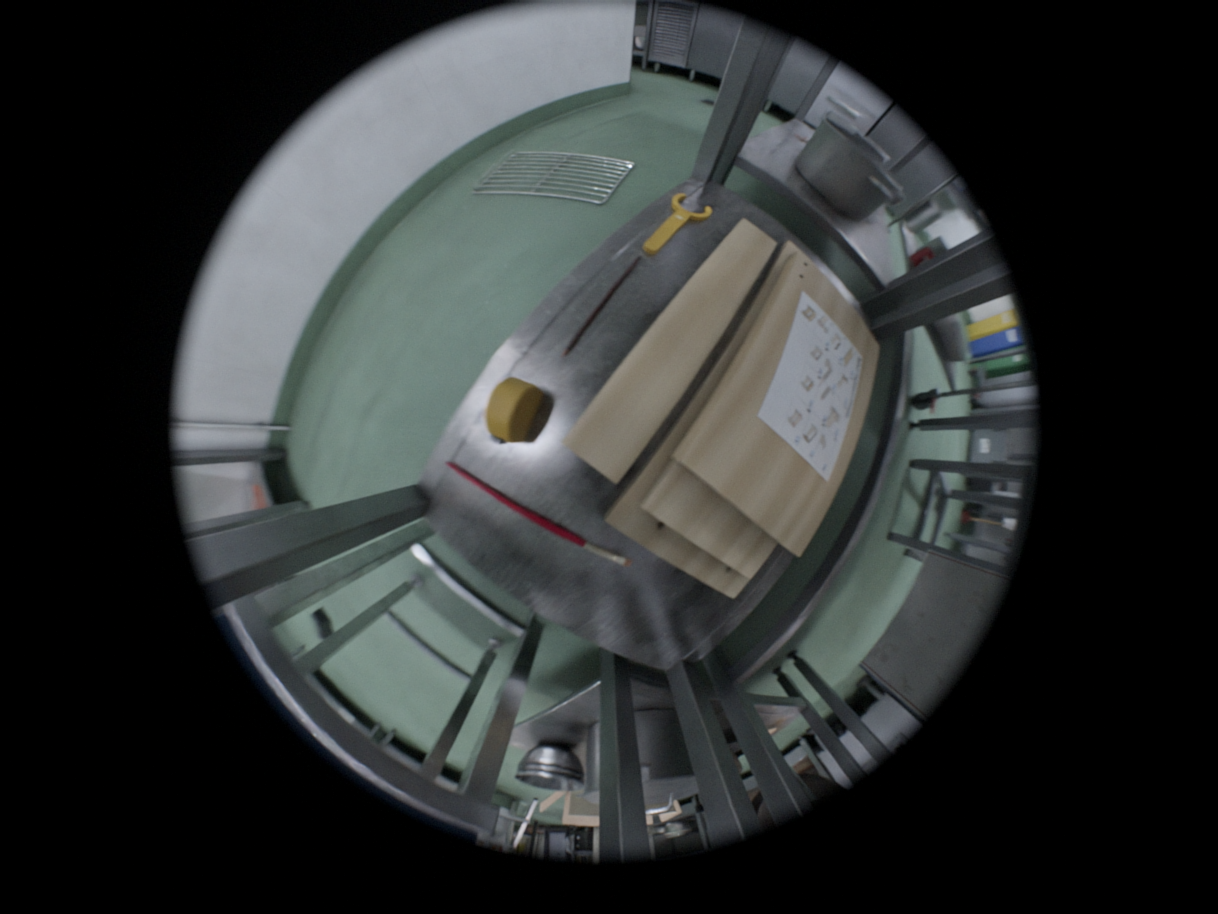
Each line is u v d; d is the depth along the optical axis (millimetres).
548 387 272
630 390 255
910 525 461
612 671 258
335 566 148
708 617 261
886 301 254
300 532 83
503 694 166
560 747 231
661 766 126
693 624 261
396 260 489
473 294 482
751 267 263
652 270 279
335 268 382
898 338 275
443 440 269
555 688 441
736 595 263
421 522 350
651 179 502
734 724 151
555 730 246
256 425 293
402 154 282
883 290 248
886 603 445
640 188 499
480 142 443
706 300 260
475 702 430
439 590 452
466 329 478
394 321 479
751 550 230
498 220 492
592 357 274
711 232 284
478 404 271
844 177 166
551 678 443
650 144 514
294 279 261
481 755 76
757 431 199
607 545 266
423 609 448
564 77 323
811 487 198
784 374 201
